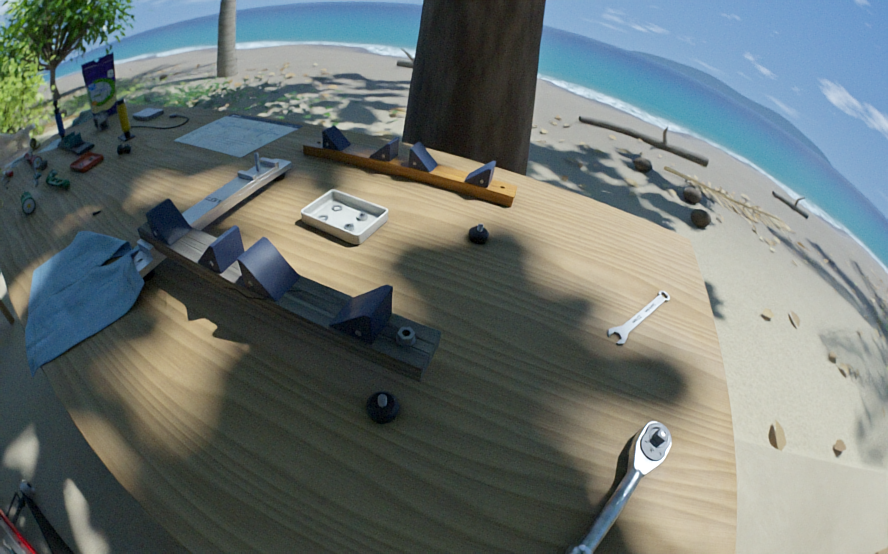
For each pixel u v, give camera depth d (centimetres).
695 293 51.1
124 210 49.0
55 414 78.6
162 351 31.7
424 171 62.5
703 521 24.4
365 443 29.3
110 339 30.9
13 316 98.7
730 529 23.1
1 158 123.9
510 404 33.9
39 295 31.5
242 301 38.8
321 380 33.2
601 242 57.5
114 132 78.4
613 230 61.2
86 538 53.5
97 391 25.9
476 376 36.0
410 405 32.7
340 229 47.9
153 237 36.4
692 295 50.6
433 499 26.4
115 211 48.5
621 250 56.7
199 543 19.4
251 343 34.9
